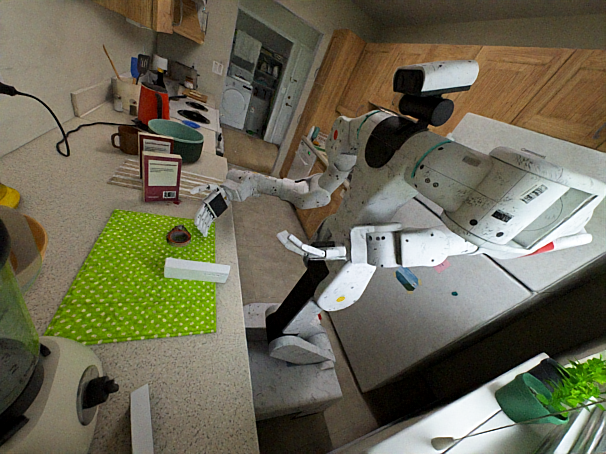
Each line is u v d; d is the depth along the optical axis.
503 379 0.510
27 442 0.203
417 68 0.361
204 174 1.029
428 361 1.276
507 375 0.528
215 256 0.667
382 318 1.327
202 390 0.402
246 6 3.682
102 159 0.805
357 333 1.493
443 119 0.397
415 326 1.138
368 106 2.332
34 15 0.669
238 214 2.443
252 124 5.363
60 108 0.862
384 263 0.449
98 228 0.575
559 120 1.034
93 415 0.293
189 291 0.539
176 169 0.717
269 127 5.136
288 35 4.099
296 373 1.003
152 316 0.461
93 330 0.401
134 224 0.629
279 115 5.020
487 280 0.891
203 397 0.395
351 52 2.455
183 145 0.959
